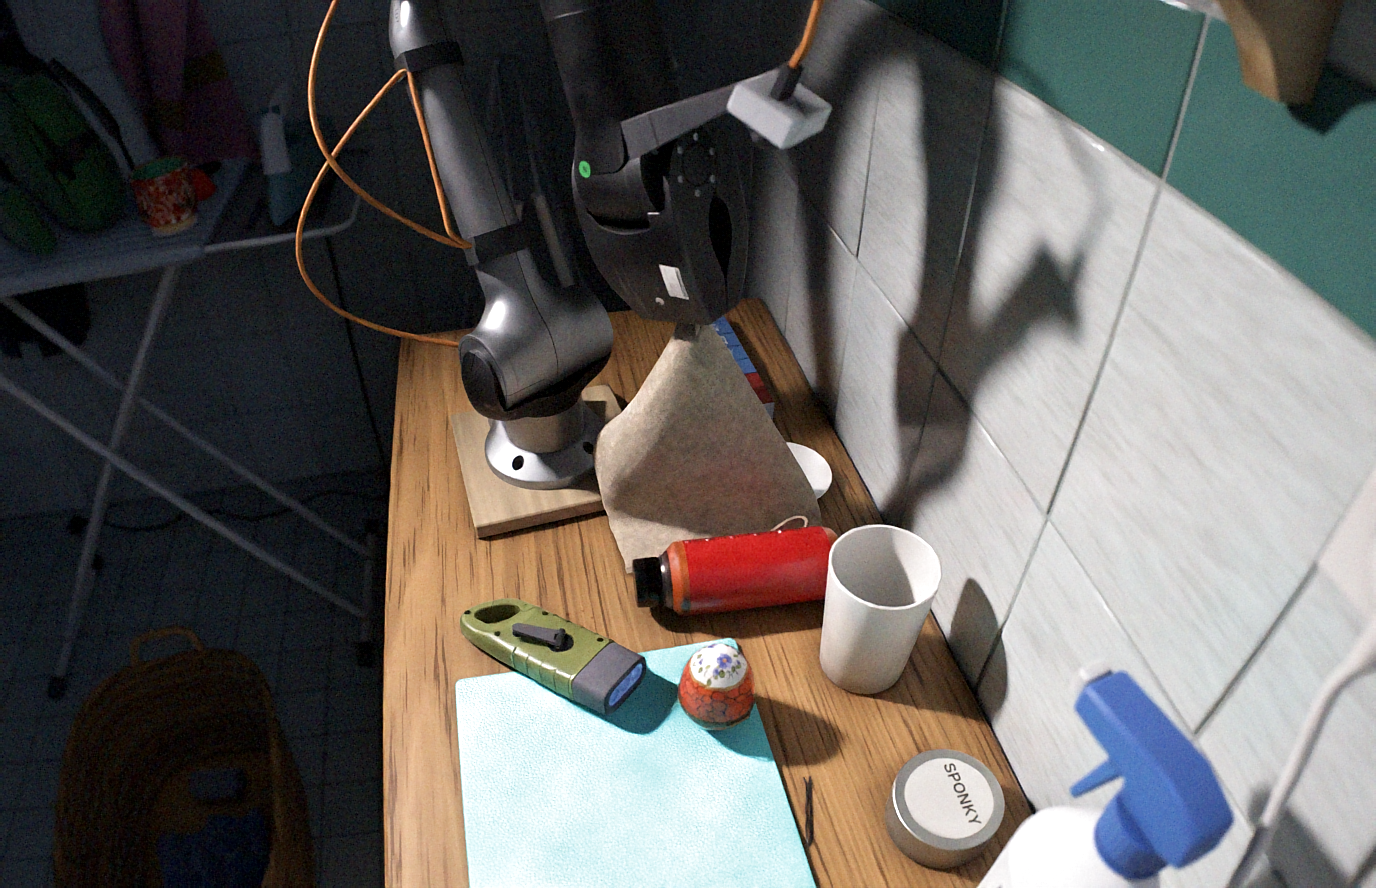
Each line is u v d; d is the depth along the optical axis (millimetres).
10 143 928
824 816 512
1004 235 479
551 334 651
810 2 705
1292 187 273
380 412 1920
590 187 500
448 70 588
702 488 660
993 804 484
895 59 572
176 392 1752
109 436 1773
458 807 508
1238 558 329
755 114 391
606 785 521
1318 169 260
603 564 669
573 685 548
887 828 502
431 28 576
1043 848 330
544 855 483
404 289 1742
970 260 521
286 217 1078
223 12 1303
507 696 569
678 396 596
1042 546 484
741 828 501
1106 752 291
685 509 684
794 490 663
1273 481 305
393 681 578
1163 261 352
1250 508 319
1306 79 249
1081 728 458
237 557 1777
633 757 537
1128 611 408
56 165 939
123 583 1700
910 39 545
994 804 484
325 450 1948
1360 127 238
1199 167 319
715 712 522
